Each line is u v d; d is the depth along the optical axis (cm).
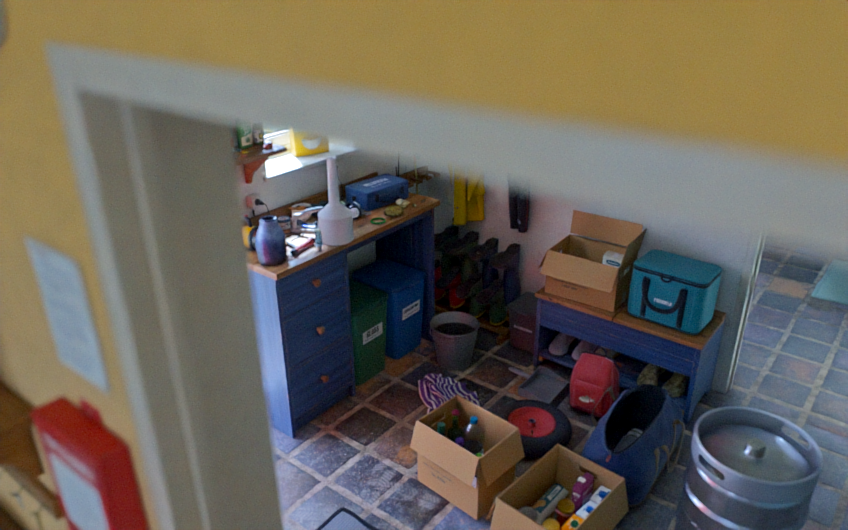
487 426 294.4
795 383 364.7
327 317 322.8
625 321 332.5
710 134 35.0
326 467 308.4
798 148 32.7
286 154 358.4
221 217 94.7
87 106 76.2
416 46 44.4
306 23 49.7
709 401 350.8
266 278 292.7
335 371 338.3
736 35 32.7
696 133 35.4
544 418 329.0
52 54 74.8
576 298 350.6
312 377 325.7
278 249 289.2
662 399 321.9
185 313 94.2
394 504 287.9
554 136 40.5
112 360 94.7
